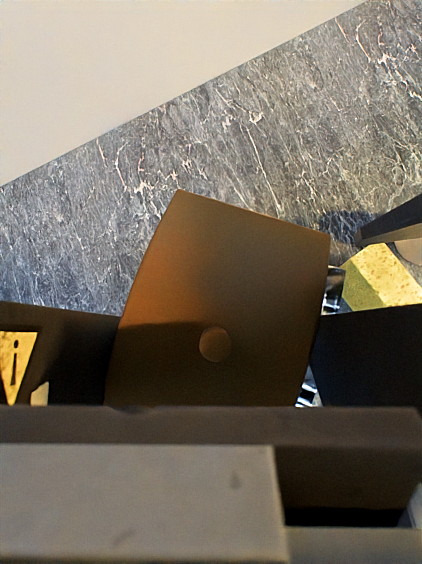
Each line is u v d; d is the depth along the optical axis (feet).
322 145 1.622
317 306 0.396
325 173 1.591
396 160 1.599
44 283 1.500
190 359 0.394
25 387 0.226
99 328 0.373
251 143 1.631
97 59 1.314
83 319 0.327
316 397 1.377
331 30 1.765
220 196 1.575
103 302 1.477
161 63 1.479
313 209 1.553
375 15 1.781
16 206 1.582
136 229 1.547
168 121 1.665
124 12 1.216
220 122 1.659
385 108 1.660
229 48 1.601
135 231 1.545
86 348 0.335
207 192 1.580
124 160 1.623
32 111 1.360
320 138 1.631
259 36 1.632
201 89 1.701
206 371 0.393
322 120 1.652
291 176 1.590
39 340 0.244
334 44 1.746
